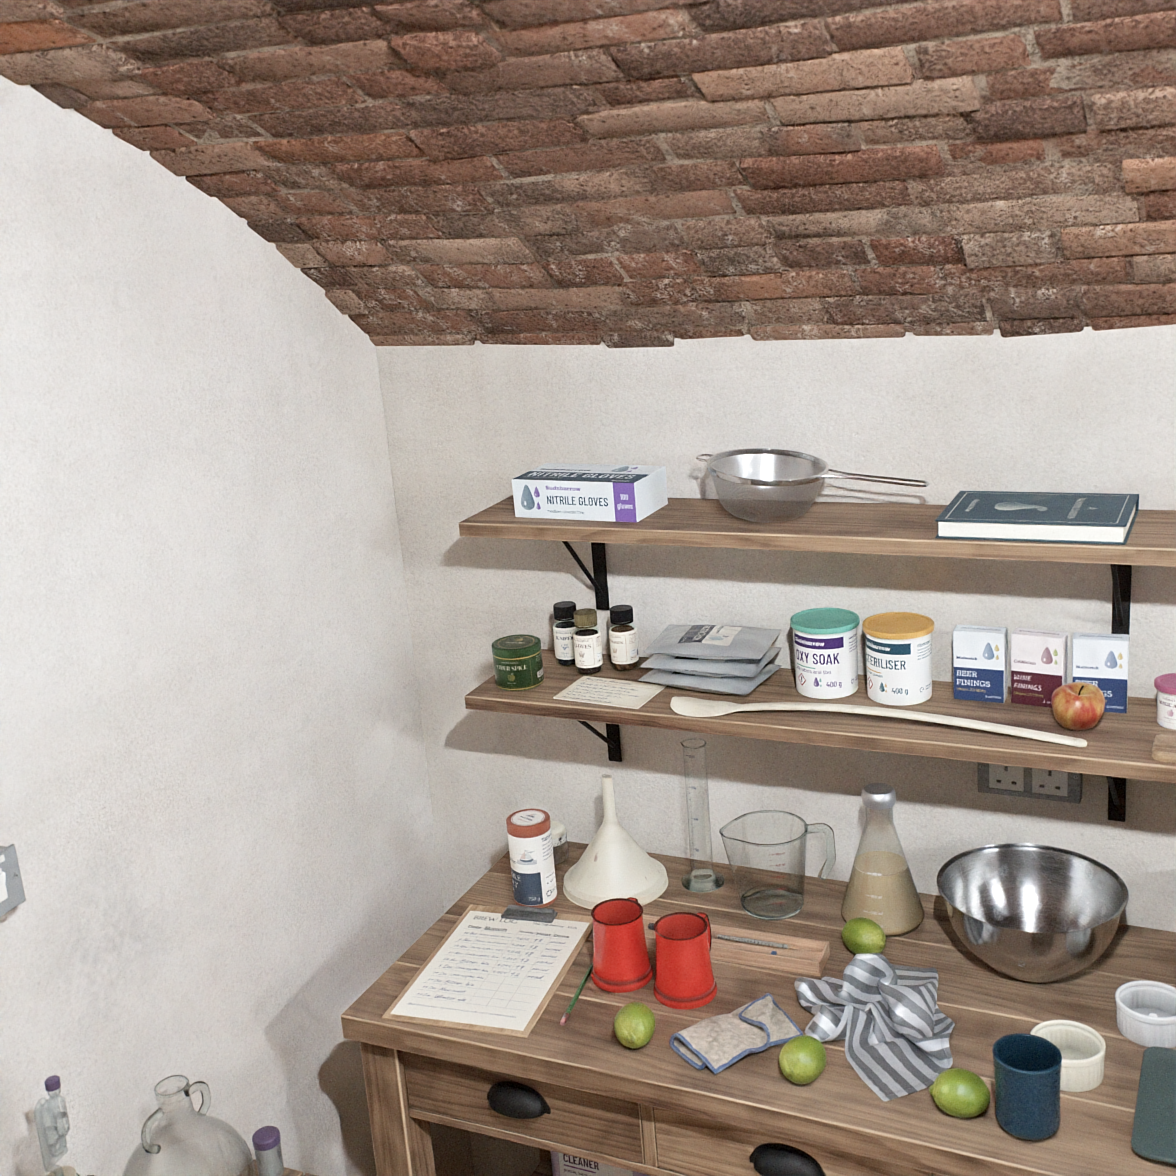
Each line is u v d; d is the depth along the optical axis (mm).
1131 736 1985
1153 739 1971
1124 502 1976
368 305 2374
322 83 1708
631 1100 1967
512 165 1855
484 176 1892
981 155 1681
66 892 1920
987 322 2036
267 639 2267
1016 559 1929
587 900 2386
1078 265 1868
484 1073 2121
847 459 2199
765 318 2149
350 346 2428
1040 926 2203
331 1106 2507
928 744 2018
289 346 2278
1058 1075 1753
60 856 1906
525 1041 2051
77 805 1927
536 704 2278
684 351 2257
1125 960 2136
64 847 1911
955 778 2282
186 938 2139
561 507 2245
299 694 2351
